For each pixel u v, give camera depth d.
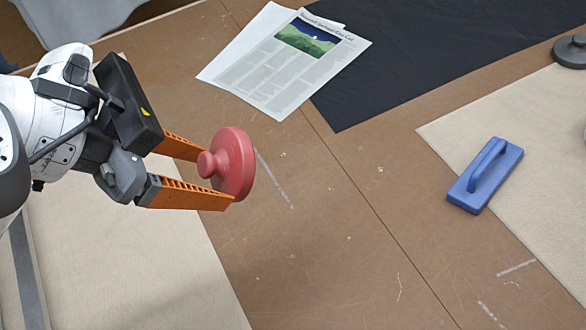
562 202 0.929
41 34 2.297
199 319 0.885
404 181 0.997
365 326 0.844
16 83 0.469
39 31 2.284
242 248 0.956
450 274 0.877
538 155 0.993
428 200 0.966
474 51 1.176
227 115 1.157
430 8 1.282
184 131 1.145
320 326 0.853
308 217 0.977
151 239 0.991
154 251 0.974
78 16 2.336
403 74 1.162
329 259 0.921
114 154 0.530
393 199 0.977
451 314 0.838
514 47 1.168
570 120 1.031
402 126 1.076
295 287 0.898
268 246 0.952
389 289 0.875
